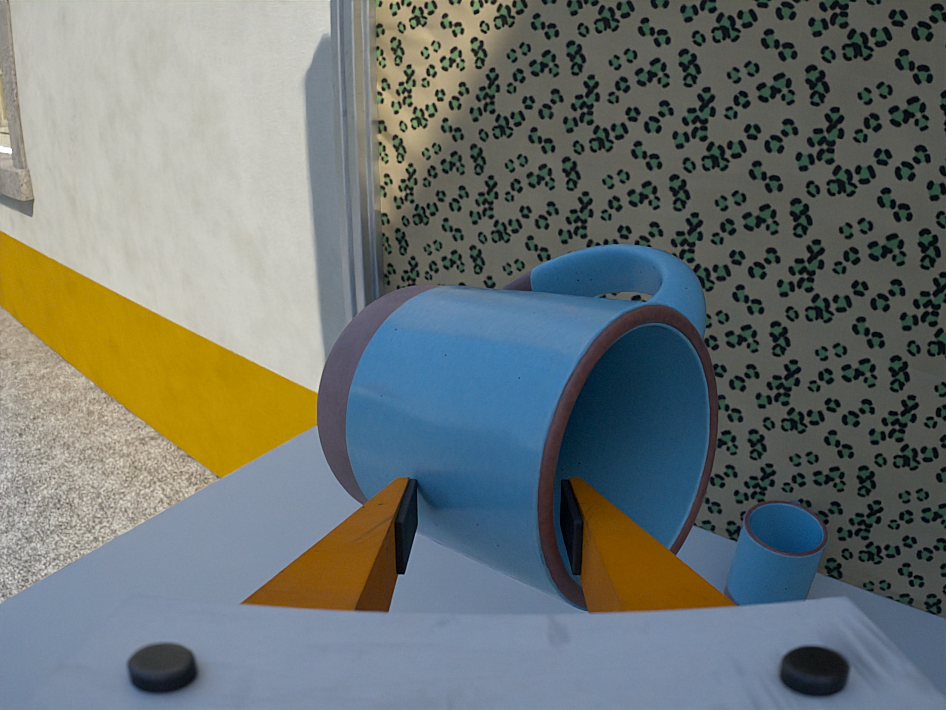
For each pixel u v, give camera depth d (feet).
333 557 0.426
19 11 7.244
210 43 4.878
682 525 0.671
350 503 2.670
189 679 0.171
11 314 11.342
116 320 7.754
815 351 2.042
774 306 2.079
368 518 0.504
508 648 0.198
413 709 0.168
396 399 0.635
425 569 2.351
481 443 0.551
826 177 1.841
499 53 2.342
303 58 4.308
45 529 6.348
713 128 1.997
